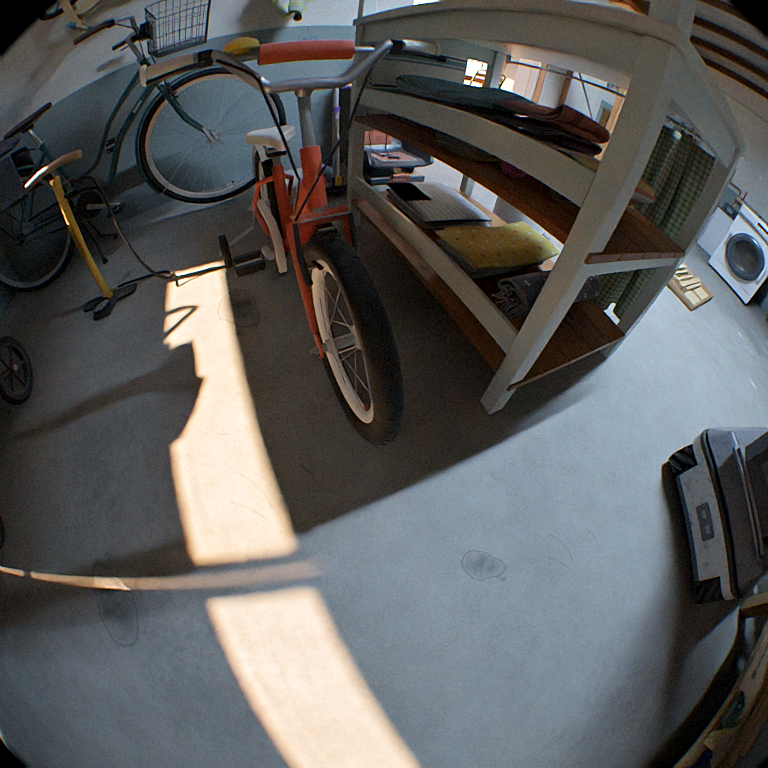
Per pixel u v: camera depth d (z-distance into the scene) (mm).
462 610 526
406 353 849
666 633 464
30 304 866
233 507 591
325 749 339
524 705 407
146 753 216
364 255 1081
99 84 507
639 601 523
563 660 461
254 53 232
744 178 1433
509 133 389
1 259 725
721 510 475
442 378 816
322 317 686
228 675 401
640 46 120
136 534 516
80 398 663
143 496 565
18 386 636
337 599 521
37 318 818
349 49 273
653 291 688
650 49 112
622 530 626
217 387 738
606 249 398
